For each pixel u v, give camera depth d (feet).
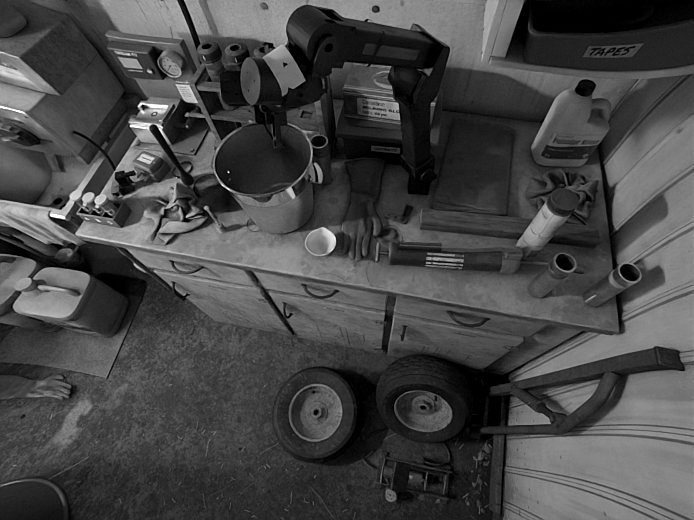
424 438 4.902
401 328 4.090
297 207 2.923
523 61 2.460
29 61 3.346
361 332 4.602
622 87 3.218
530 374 4.424
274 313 4.666
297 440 4.866
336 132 3.219
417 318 3.765
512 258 2.775
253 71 1.613
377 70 3.124
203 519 4.888
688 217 2.329
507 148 3.473
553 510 3.318
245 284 3.867
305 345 5.931
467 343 4.053
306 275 3.031
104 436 5.425
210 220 3.325
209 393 5.658
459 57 3.304
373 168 3.425
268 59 1.616
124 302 6.249
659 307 2.410
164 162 3.530
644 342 2.492
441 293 2.900
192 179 3.498
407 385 4.547
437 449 5.164
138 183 3.570
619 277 2.384
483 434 5.221
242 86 1.724
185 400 5.623
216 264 3.213
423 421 4.964
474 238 3.114
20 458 5.405
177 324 6.199
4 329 6.304
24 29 3.460
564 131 3.032
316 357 5.834
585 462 2.938
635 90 3.165
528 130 3.650
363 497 4.932
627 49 2.240
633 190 2.911
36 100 3.545
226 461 5.208
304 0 3.128
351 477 5.053
